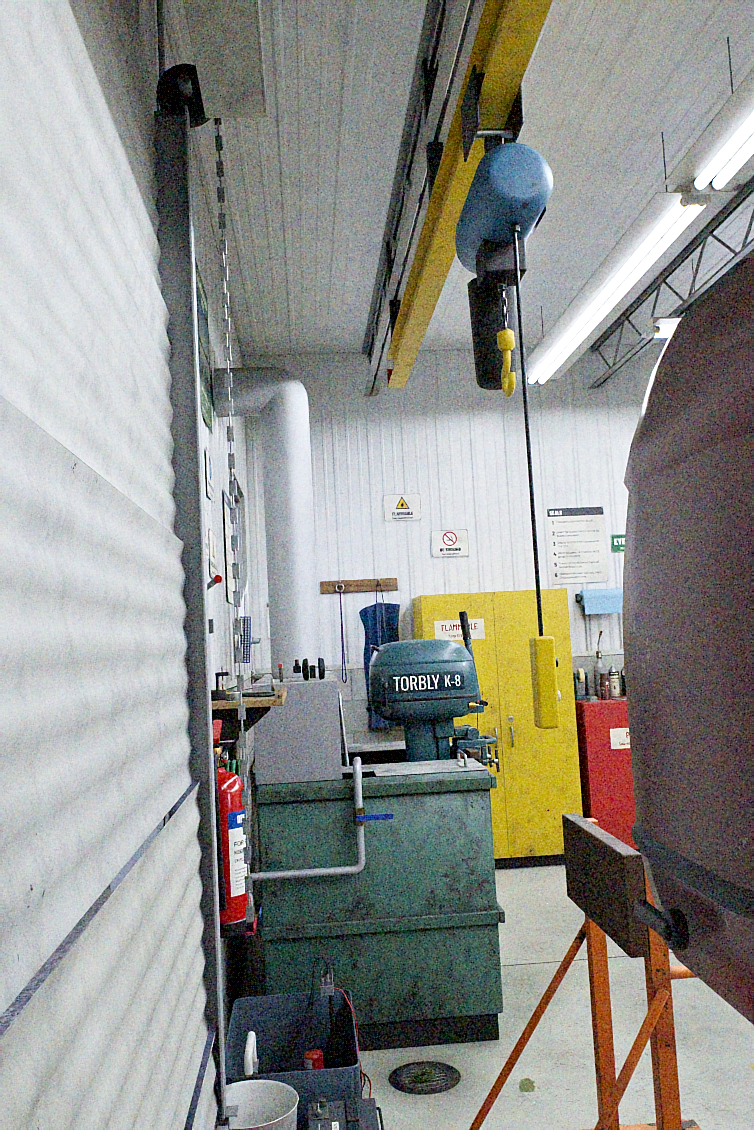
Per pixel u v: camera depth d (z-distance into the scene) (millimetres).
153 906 1529
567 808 5668
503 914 3300
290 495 3828
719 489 585
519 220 2056
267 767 3307
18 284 1022
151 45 2557
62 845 1048
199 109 2396
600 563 6292
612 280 4186
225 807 2323
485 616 5733
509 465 6310
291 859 3286
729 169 3178
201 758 2196
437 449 6287
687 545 623
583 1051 3168
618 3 2912
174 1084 1649
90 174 1423
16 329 1031
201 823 2183
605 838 2046
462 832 3334
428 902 3305
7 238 1016
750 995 571
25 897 894
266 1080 2518
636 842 741
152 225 2226
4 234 1006
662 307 5733
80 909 1105
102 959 1143
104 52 1710
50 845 1008
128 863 2121
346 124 3503
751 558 549
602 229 4563
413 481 6263
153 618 1764
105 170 1553
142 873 1458
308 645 3797
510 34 1948
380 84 3273
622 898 1904
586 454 6358
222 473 4300
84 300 1372
